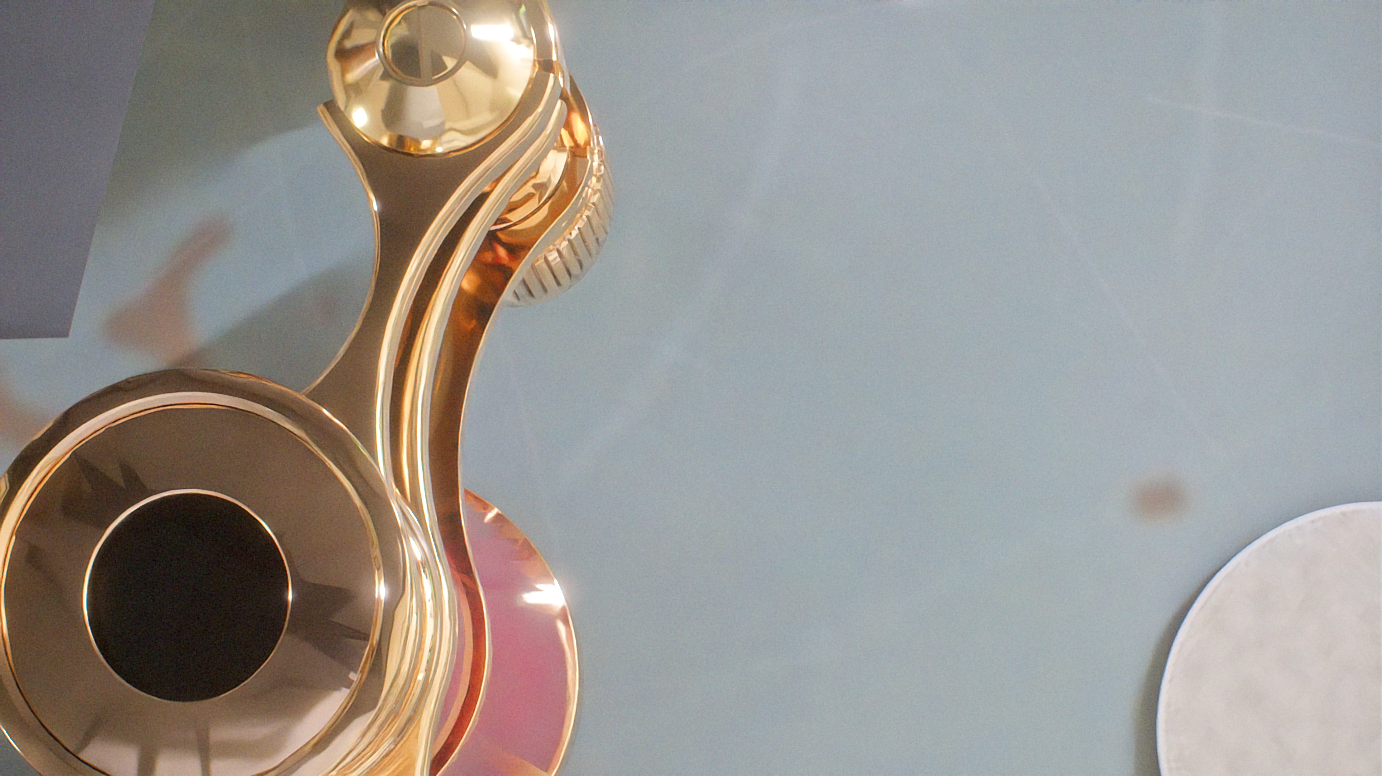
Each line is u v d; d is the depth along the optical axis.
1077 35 0.186
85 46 0.052
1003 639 0.178
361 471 0.131
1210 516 0.179
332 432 0.131
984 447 0.181
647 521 0.182
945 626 0.178
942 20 0.187
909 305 0.183
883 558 0.180
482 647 0.155
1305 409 0.180
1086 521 0.179
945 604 0.179
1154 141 0.184
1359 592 0.175
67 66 0.052
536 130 0.145
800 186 0.186
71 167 0.054
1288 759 0.174
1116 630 0.177
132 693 0.130
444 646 0.143
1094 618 0.178
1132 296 0.182
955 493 0.180
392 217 0.143
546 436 0.183
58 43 0.052
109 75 0.053
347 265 0.187
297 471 0.132
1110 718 0.176
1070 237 0.183
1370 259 0.181
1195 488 0.179
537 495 0.183
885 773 0.177
